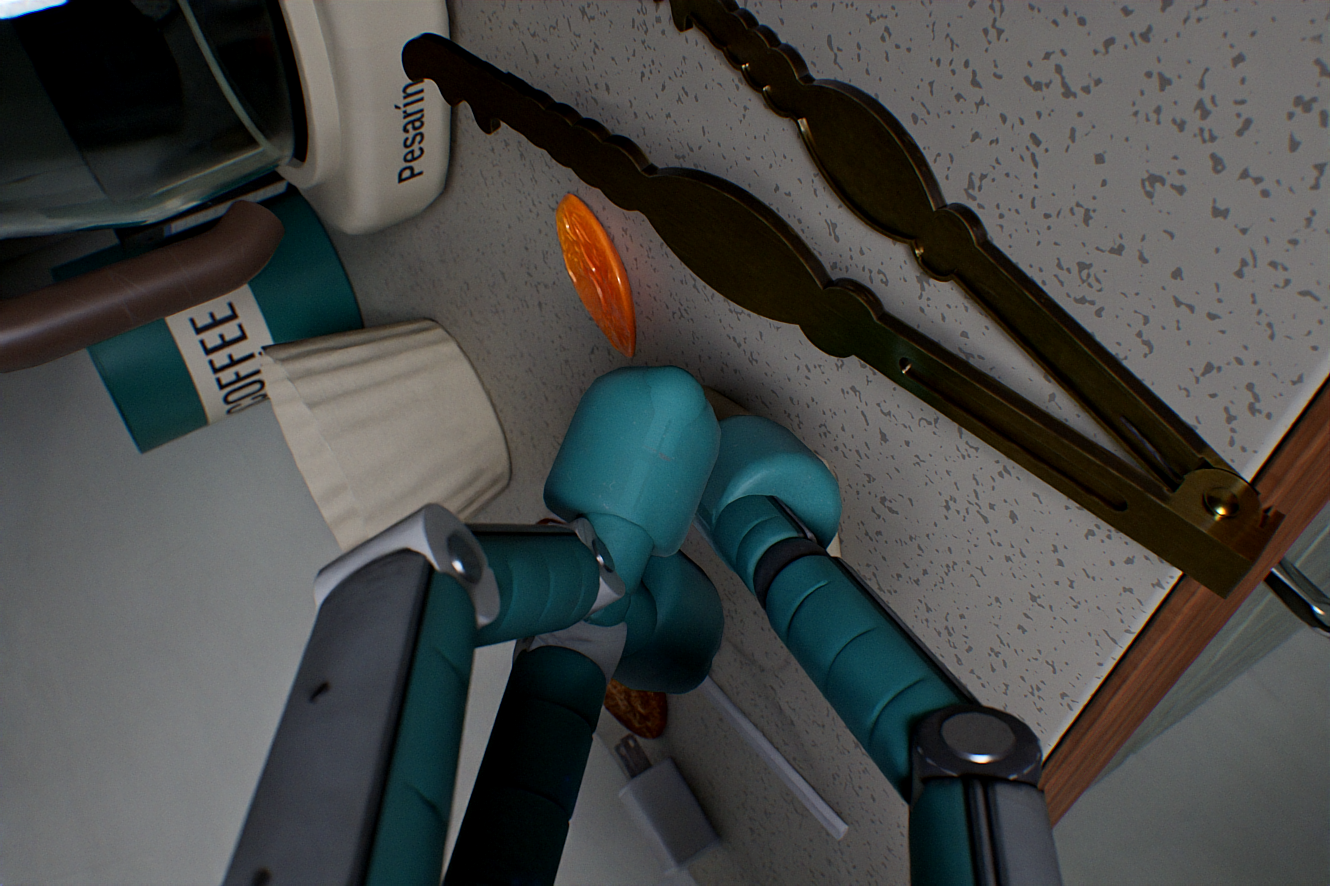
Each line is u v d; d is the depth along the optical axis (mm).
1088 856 575
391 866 93
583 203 334
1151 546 189
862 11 214
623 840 568
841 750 356
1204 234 173
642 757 504
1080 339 199
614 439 192
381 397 479
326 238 617
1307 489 194
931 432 250
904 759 151
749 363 303
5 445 672
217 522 651
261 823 98
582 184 340
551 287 393
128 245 544
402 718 107
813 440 292
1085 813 587
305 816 95
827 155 235
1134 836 582
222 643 612
